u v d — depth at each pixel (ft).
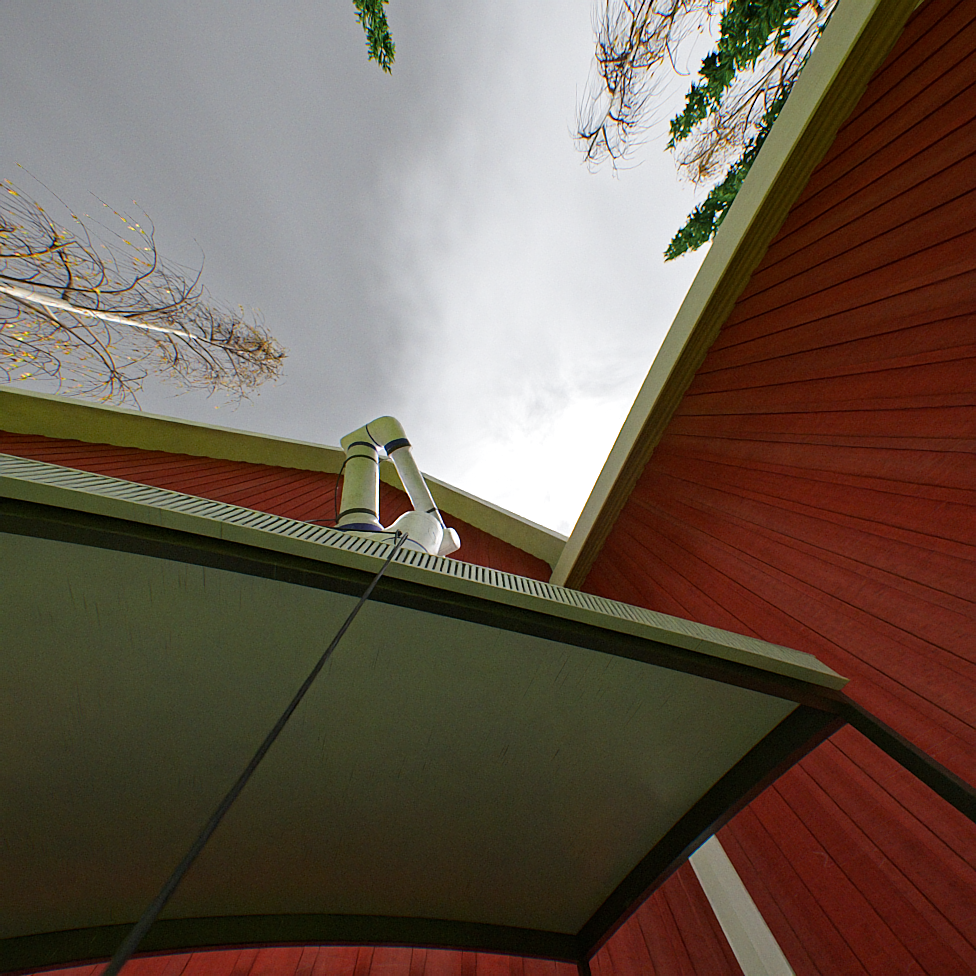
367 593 0.837
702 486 5.247
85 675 1.418
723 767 1.878
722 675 1.413
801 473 3.813
